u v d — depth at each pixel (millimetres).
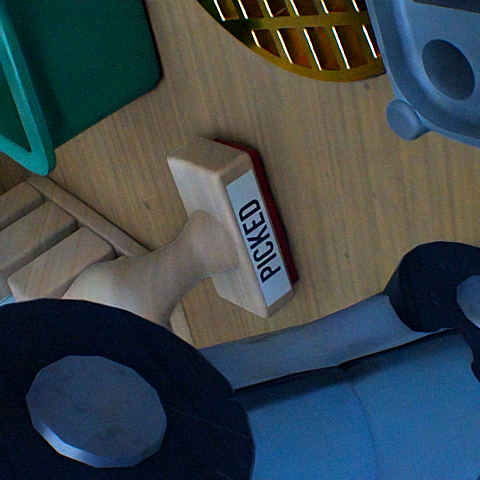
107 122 374
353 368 52
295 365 54
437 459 54
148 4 303
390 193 261
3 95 335
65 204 441
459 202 241
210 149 304
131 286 286
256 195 301
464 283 62
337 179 277
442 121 116
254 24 255
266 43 260
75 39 290
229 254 305
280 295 318
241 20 258
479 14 106
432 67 119
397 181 256
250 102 290
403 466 52
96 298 283
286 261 320
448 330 58
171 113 331
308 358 55
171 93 323
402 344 56
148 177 373
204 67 298
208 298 392
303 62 250
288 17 242
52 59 288
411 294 60
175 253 301
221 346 54
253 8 256
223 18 264
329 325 58
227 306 382
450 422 54
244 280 313
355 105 252
